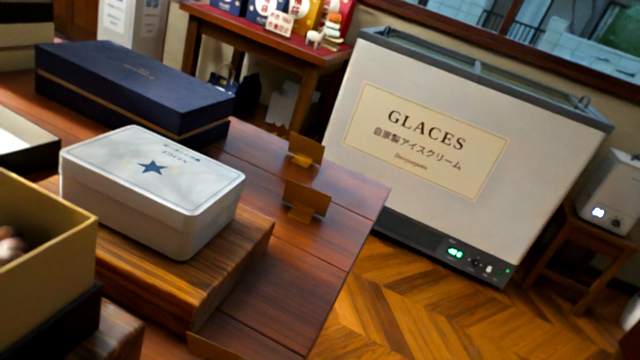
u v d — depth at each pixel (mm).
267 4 1900
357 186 667
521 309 1850
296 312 396
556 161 1579
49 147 457
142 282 324
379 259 1850
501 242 1763
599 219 1787
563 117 1519
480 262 1831
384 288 1686
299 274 444
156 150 392
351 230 549
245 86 2259
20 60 654
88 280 189
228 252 379
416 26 2172
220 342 342
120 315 220
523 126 1575
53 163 471
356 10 2245
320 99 2493
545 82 2062
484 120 1615
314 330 384
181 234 334
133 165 359
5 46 623
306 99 1869
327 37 1943
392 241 2012
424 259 1961
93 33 2948
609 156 1804
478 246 1804
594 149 1523
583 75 1968
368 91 1729
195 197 346
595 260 2281
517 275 2093
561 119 1524
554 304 1967
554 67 1996
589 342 1792
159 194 335
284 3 1881
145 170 358
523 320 1784
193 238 341
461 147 1680
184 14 2601
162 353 318
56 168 474
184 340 334
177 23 2639
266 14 1915
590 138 1513
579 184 2173
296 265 455
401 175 1809
